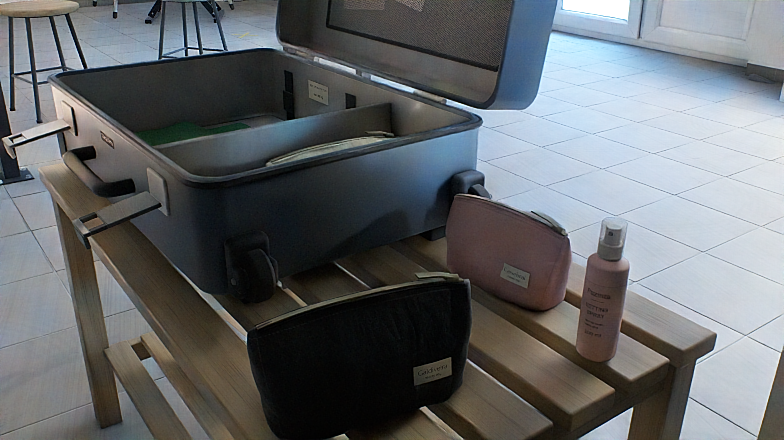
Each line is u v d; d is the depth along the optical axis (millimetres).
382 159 807
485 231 792
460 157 881
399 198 843
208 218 707
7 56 4287
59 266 1902
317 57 1188
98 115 890
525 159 2702
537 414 615
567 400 633
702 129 3069
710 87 3745
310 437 578
